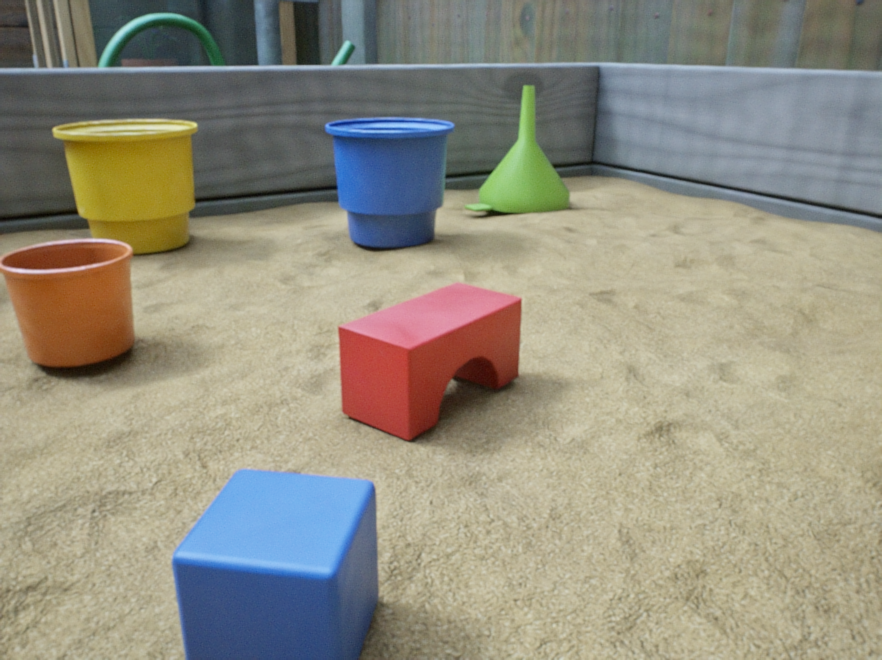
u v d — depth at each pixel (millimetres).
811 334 432
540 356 395
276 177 725
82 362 369
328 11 1732
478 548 241
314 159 740
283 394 346
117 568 235
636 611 212
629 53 972
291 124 717
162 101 652
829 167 670
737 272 546
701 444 303
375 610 211
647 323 441
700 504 262
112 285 367
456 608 216
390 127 627
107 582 229
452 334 307
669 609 211
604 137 904
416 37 1425
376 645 200
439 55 1368
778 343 404
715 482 277
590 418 320
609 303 467
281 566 168
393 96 763
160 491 274
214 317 437
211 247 597
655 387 352
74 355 366
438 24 1352
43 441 299
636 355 393
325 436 311
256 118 698
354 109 745
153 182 543
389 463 286
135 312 443
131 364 388
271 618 172
